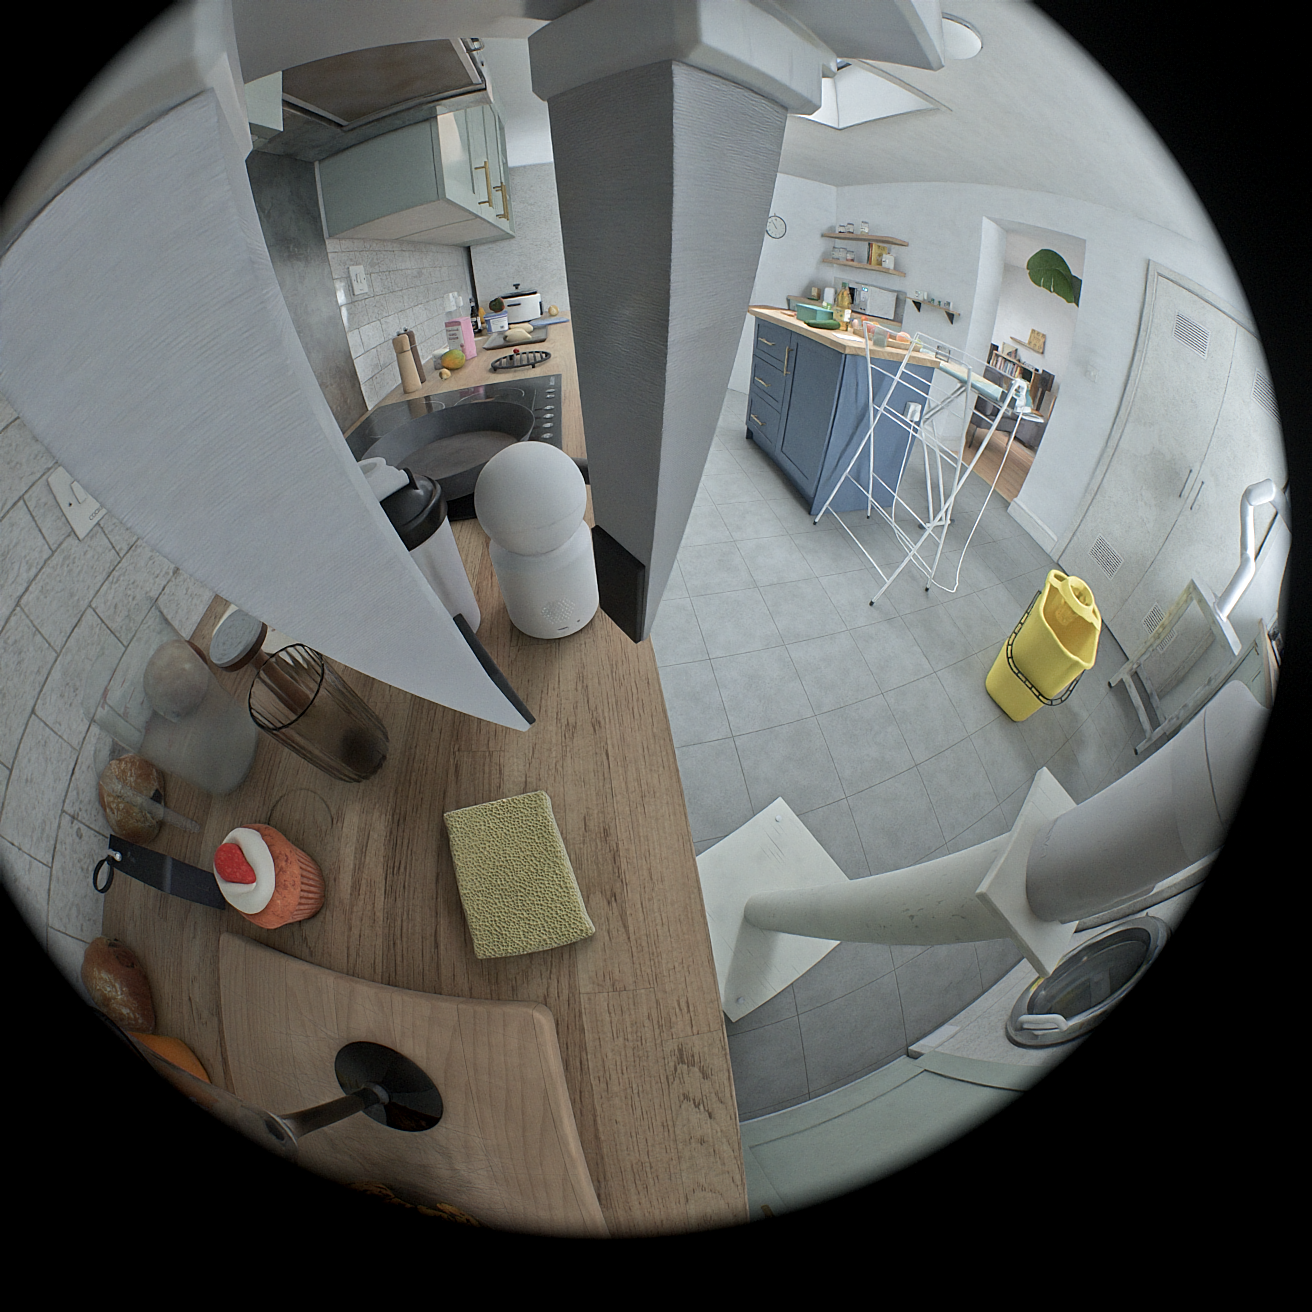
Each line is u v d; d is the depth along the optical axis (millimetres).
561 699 280
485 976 126
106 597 190
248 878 104
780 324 1745
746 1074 277
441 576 273
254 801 191
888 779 866
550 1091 58
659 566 76
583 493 269
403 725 262
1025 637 809
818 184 2539
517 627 328
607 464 66
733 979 519
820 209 2732
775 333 1866
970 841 608
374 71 227
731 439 2590
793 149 1783
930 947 408
